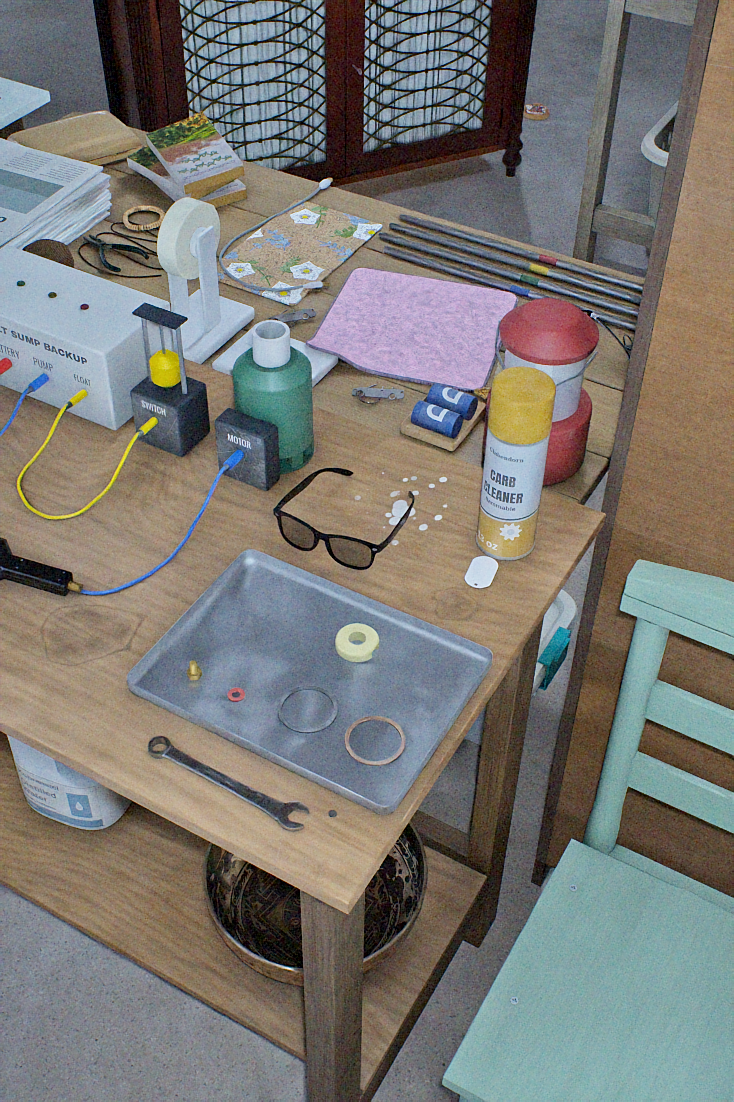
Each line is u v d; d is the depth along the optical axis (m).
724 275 1.251
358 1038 1.486
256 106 3.344
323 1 3.231
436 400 1.692
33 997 1.931
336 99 3.417
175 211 1.689
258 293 1.916
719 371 1.320
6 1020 1.904
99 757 1.197
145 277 1.949
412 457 1.521
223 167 2.072
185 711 1.216
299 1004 1.698
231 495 1.467
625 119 4.115
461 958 1.986
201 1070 1.853
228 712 1.235
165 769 1.188
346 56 3.347
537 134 4.030
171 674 1.269
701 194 1.212
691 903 1.556
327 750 1.203
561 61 4.436
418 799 1.171
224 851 1.779
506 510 1.347
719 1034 1.436
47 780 1.820
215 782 1.171
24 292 1.559
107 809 1.861
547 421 1.277
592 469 1.634
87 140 2.175
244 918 1.760
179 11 3.079
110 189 2.146
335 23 3.276
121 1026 1.900
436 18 3.416
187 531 1.422
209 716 1.231
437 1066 1.862
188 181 2.054
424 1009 1.925
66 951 1.986
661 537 1.496
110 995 1.935
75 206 2.002
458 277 1.966
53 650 1.292
